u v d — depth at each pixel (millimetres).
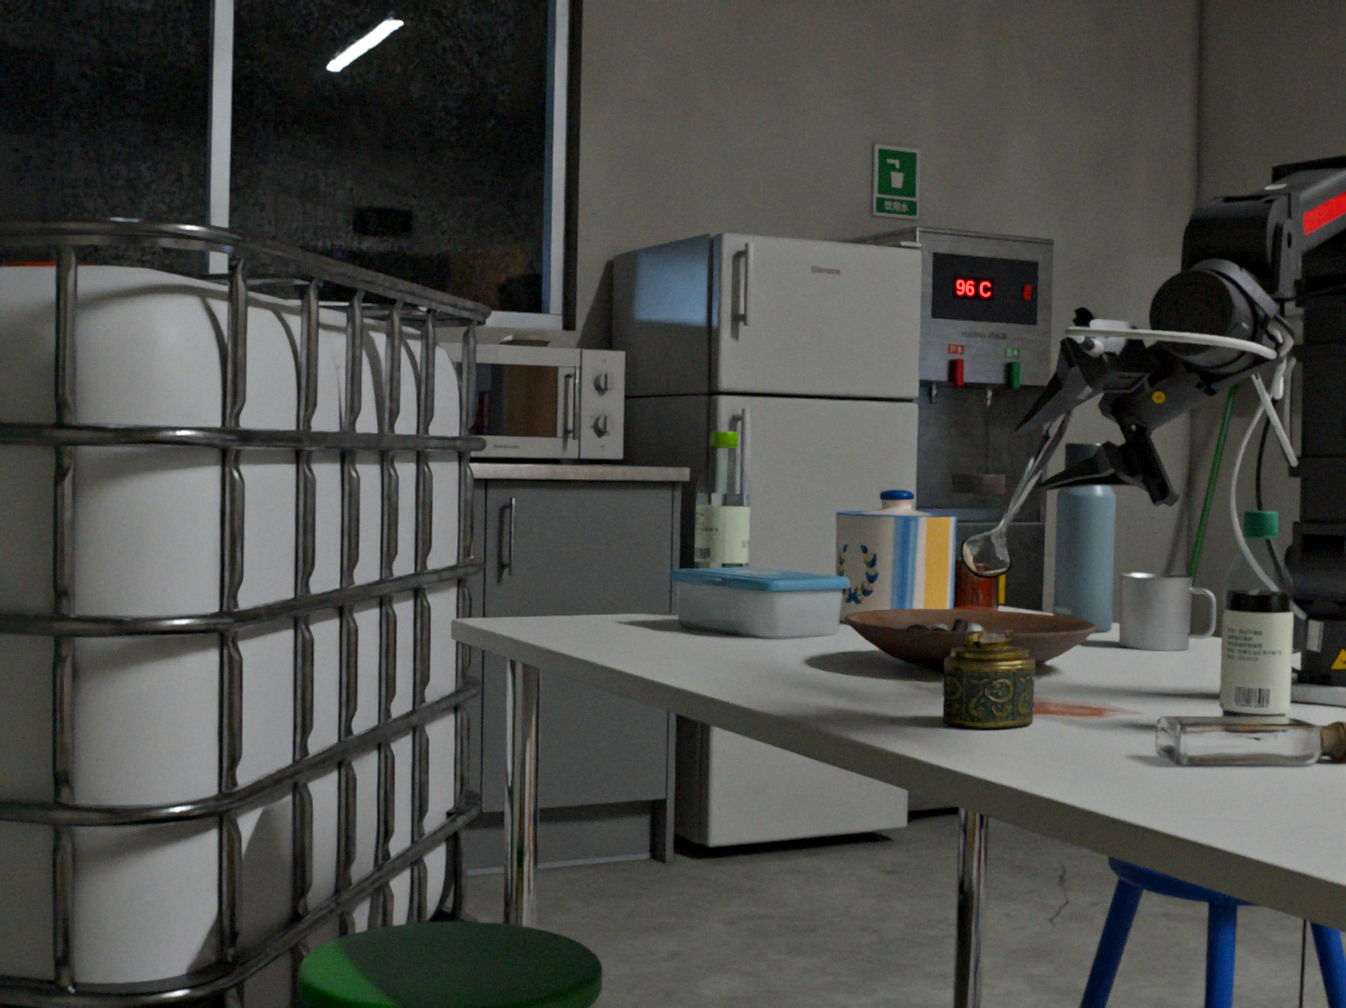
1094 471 1278
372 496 2467
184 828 1932
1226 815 988
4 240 1851
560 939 1716
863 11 4719
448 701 2738
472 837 3746
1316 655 1465
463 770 2885
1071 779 1093
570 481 3749
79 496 1876
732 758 3899
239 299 1959
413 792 2690
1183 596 1847
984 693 1282
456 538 2872
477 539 3657
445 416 2795
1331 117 4797
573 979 1586
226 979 1943
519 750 1993
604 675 1630
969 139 4894
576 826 3857
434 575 2650
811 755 1286
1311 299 1435
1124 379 1208
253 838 2080
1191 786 1075
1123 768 1135
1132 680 1593
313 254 2128
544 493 3722
